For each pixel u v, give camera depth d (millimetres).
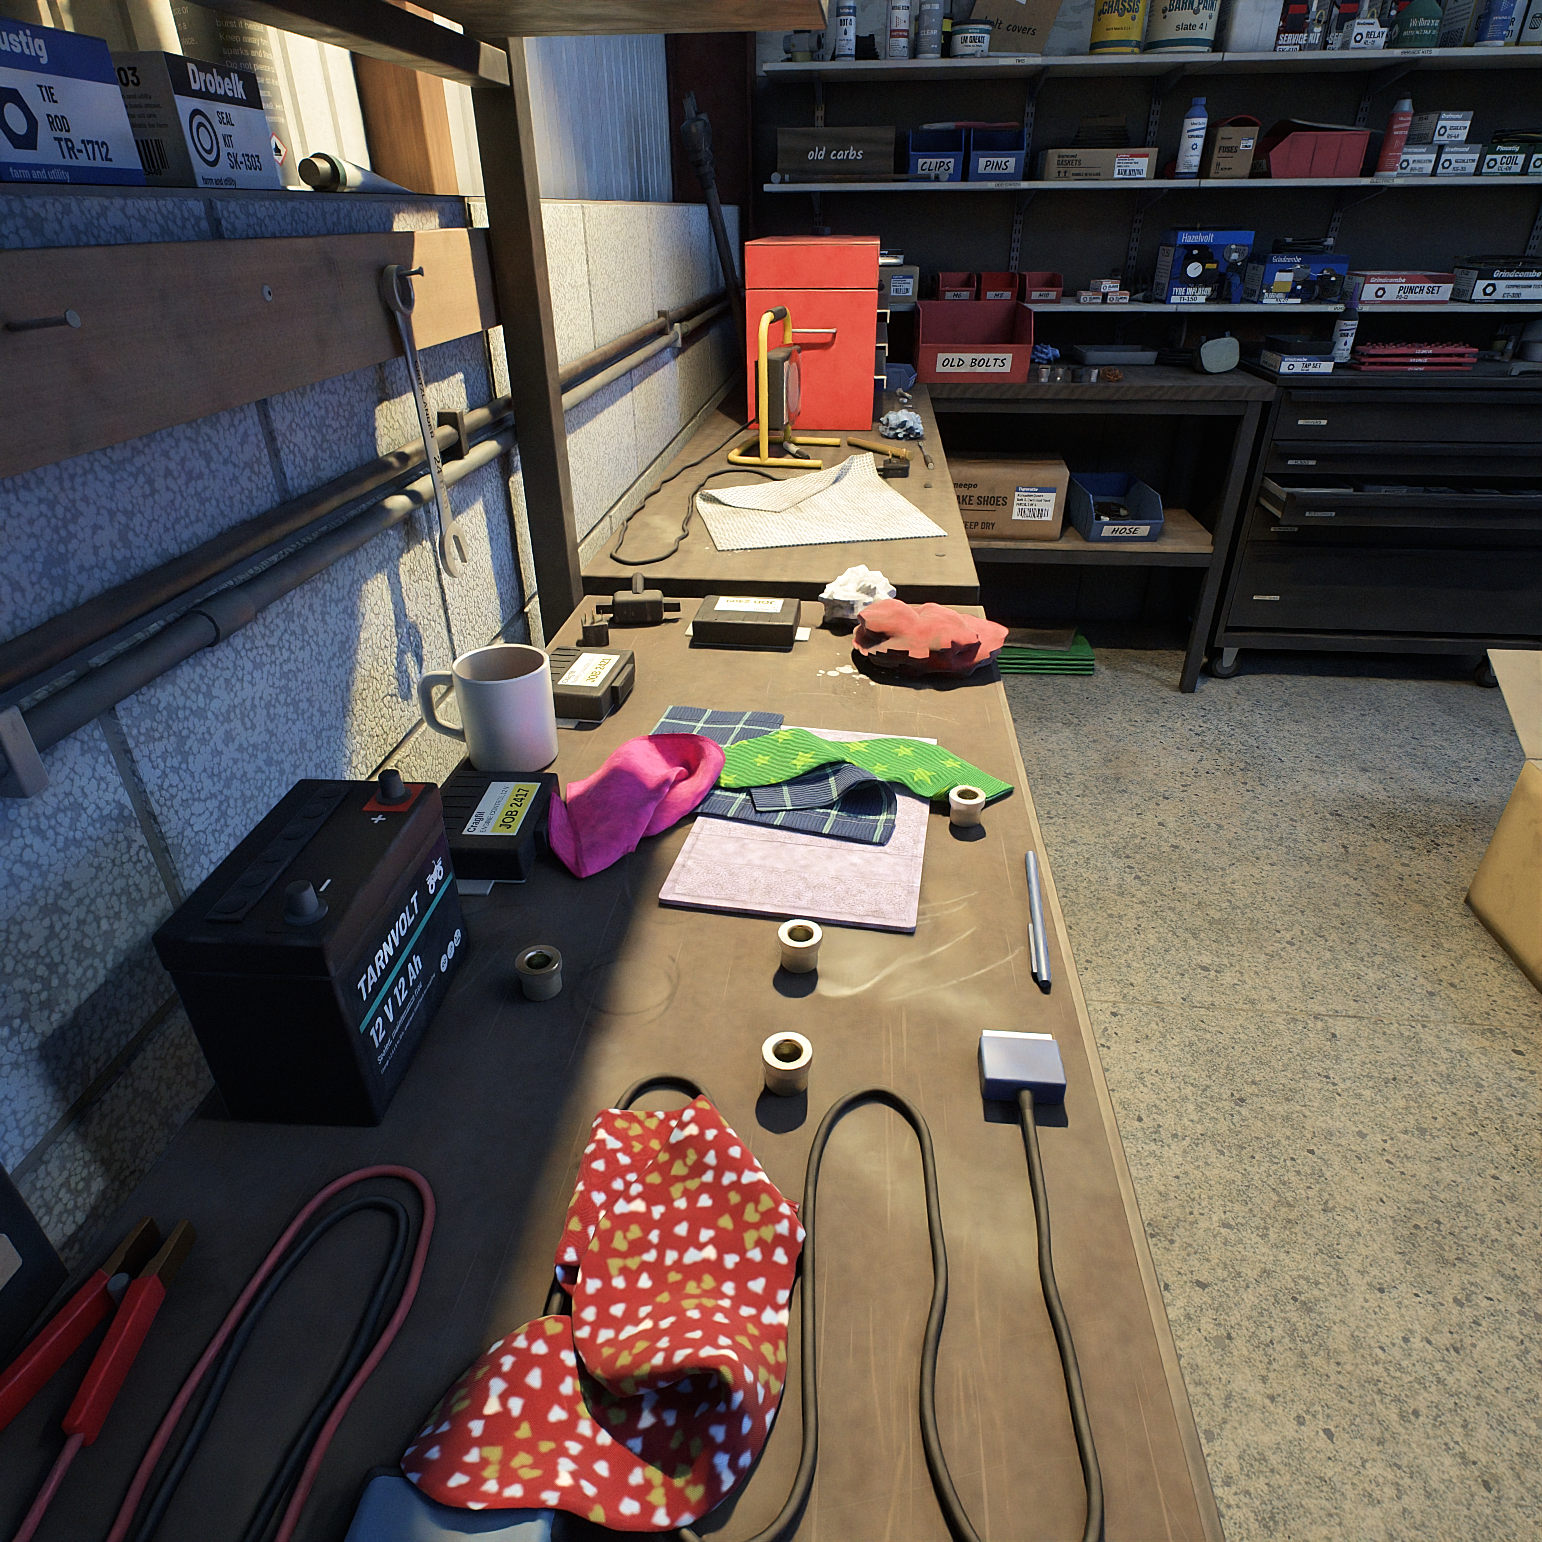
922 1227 466
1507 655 2078
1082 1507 365
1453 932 2045
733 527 1448
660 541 1402
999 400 2685
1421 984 1909
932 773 815
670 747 822
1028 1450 382
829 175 2730
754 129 2876
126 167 582
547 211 1246
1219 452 3067
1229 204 2916
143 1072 592
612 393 1598
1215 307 2784
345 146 1127
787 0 715
